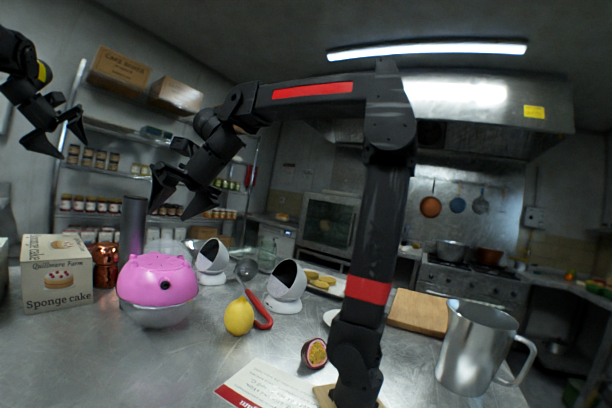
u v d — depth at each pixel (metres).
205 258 0.608
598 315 1.195
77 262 0.305
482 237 2.009
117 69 1.117
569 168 1.575
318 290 0.693
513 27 0.892
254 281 0.694
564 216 1.590
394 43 1.361
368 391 0.209
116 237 1.370
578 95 1.138
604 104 1.076
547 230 1.674
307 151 3.111
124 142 1.547
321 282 0.756
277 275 0.572
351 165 2.783
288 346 0.389
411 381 0.316
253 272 0.707
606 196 1.353
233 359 0.319
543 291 1.638
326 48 1.614
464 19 0.982
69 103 0.895
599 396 0.742
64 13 0.886
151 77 1.604
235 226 2.846
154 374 0.236
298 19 1.314
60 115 0.316
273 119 0.346
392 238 0.227
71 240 0.366
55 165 0.901
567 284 1.174
